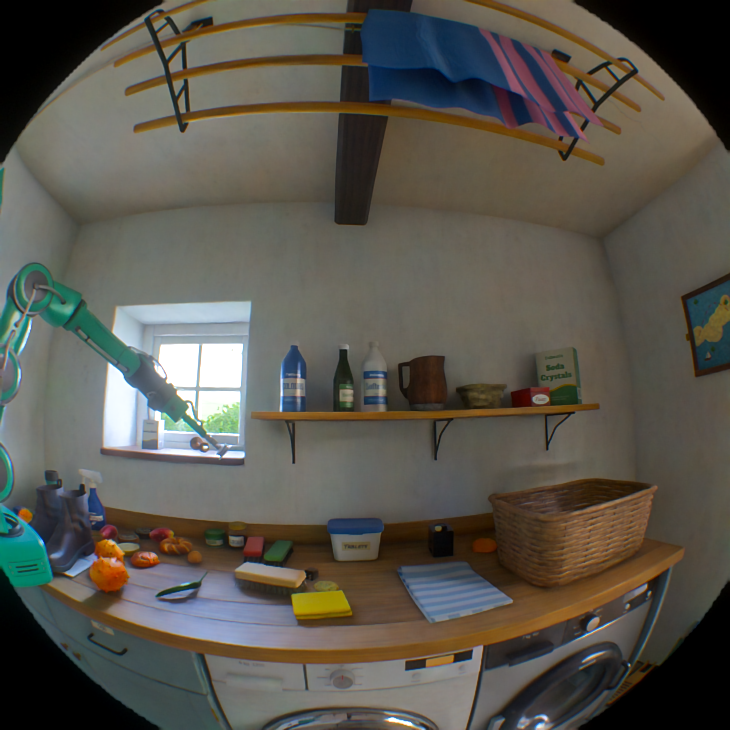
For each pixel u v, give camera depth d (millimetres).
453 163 1087
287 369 1036
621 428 1289
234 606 600
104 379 1096
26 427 897
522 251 1388
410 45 344
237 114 579
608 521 653
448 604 619
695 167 738
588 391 1300
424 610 601
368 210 1231
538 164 1037
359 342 1229
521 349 1297
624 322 1380
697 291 900
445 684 521
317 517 1100
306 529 1070
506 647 547
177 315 1316
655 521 1070
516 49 398
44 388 1039
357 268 1283
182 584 612
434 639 496
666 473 1064
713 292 816
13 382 331
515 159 1030
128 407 1259
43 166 716
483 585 695
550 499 940
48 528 596
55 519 641
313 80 731
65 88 392
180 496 1057
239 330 1450
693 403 954
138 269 1189
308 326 1220
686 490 927
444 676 523
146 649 440
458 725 490
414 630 534
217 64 464
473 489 1174
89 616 407
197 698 425
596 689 499
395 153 1048
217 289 1209
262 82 715
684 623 584
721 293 772
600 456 1253
